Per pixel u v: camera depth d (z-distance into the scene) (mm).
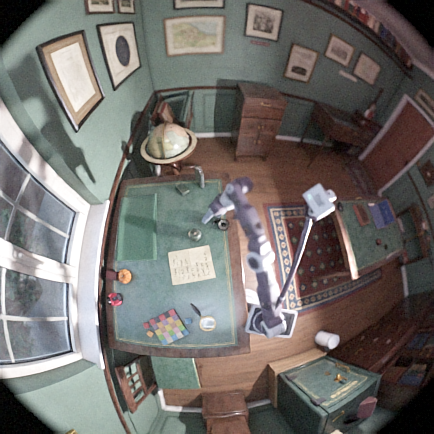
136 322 693
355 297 1503
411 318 660
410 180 1445
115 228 930
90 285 661
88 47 364
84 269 695
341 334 1290
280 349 1287
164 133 1137
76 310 574
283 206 2073
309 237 1887
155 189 1068
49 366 202
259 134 1902
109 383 433
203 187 1079
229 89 1842
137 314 715
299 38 1020
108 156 922
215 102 2040
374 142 2188
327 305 1492
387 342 644
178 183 1095
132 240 897
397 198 1822
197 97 1938
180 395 986
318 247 1828
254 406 867
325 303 1504
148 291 780
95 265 714
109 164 945
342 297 1520
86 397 223
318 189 437
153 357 891
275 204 2083
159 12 716
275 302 497
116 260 832
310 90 1747
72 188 688
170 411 787
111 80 736
